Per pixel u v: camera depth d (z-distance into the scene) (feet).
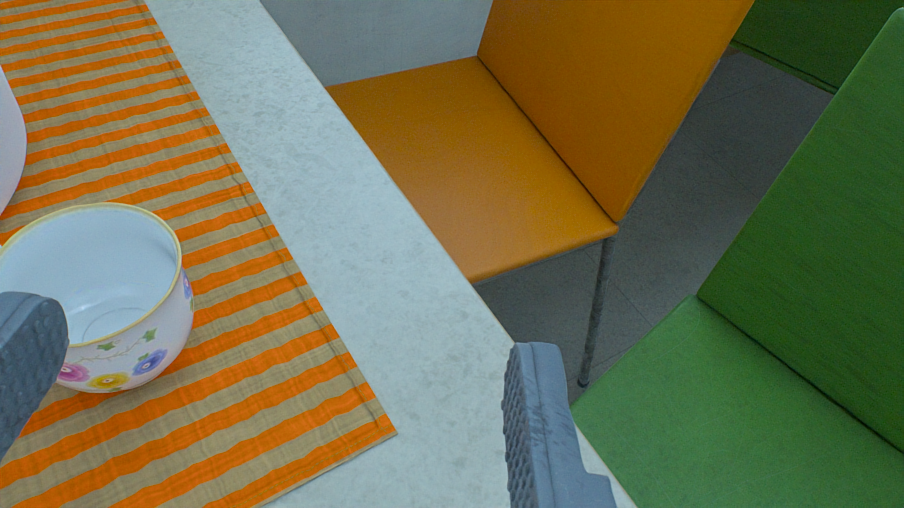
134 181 1.534
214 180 1.562
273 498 1.123
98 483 1.108
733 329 2.599
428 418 1.247
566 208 2.919
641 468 2.199
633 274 4.716
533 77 3.157
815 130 2.112
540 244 2.771
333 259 1.458
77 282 1.240
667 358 2.482
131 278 1.280
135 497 1.100
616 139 2.762
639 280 4.687
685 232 5.031
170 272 1.253
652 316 4.501
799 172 2.194
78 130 1.618
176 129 1.651
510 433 0.536
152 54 1.831
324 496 1.138
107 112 1.668
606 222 2.891
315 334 1.330
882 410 2.306
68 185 1.505
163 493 1.109
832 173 2.124
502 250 2.729
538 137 3.200
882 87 1.938
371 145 3.041
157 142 1.618
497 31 3.336
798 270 2.324
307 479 1.148
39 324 0.508
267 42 1.927
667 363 2.468
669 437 2.280
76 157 1.557
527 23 3.122
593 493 0.430
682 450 2.255
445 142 3.107
